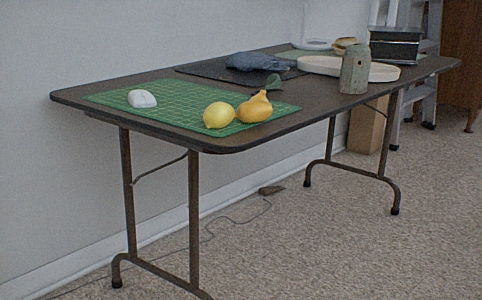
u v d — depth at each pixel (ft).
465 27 9.843
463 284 5.855
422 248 6.526
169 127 3.913
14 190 4.985
